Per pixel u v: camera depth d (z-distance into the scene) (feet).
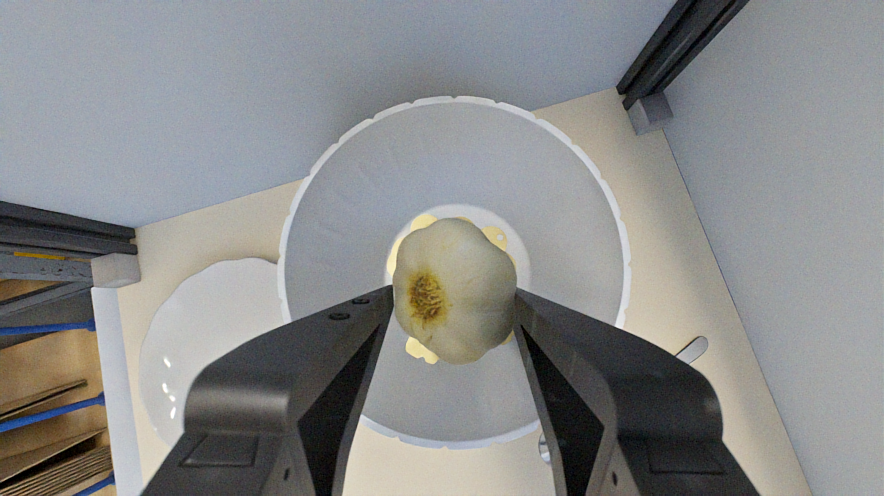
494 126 0.806
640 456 0.210
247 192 1.298
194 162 1.021
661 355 0.258
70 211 1.088
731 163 1.025
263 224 1.298
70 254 1.141
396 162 0.938
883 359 0.781
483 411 0.772
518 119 0.744
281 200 1.308
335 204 0.867
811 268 0.882
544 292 1.088
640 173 1.252
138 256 1.305
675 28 0.978
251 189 1.284
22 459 3.017
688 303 1.181
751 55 0.877
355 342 0.338
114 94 0.715
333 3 0.656
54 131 0.764
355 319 0.337
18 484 2.630
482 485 1.133
